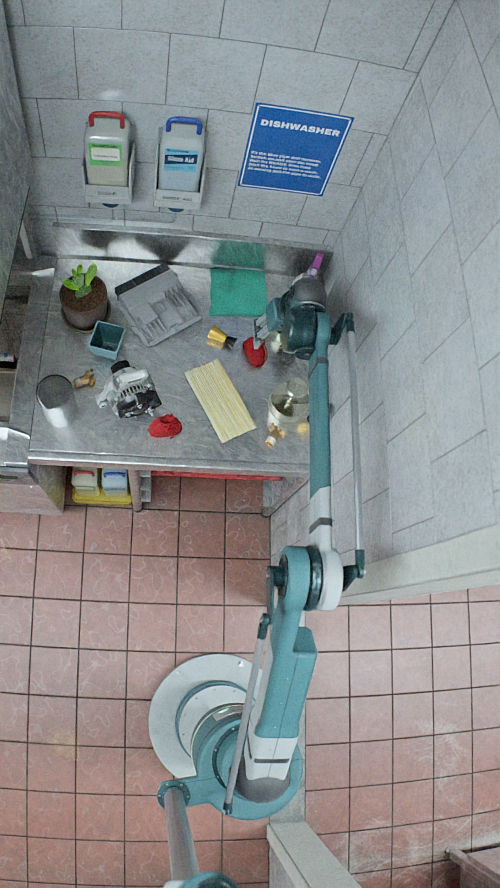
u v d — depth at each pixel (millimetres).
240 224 1687
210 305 1817
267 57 1119
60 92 1192
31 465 1649
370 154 1394
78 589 2352
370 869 2170
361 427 1472
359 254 1535
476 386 921
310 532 1156
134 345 1736
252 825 2168
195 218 1659
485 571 857
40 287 1745
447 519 996
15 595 2301
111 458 1616
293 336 1256
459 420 974
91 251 1770
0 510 2205
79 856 2023
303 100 1233
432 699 2438
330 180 1495
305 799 2231
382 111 1253
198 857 2095
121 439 1645
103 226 1673
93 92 1200
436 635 2528
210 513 2536
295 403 1709
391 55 1097
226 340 1757
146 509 2497
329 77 1166
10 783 2070
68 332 1716
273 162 1432
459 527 952
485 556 841
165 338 1750
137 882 2025
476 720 2436
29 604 2300
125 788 2140
